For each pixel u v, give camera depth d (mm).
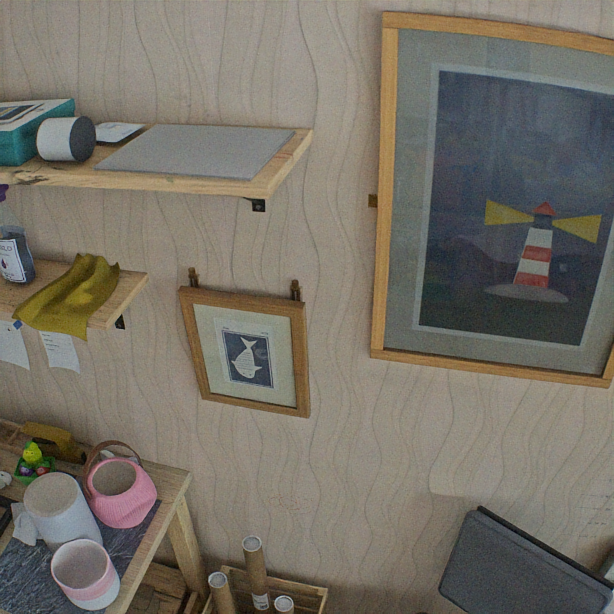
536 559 1158
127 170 819
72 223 1190
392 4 805
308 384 1246
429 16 782
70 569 1234
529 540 1209
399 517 1453
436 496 1374
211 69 934
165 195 1095
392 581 1645
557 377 1070
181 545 1653
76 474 1531
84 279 1186
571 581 1101
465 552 1305
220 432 1433
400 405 1236
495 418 1192
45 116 909
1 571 1246
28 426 1520
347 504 1472
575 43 743
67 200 1160
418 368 1170
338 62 878
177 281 1202
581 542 1357
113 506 1288
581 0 722
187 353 1309
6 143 853
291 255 1099
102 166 833
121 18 914
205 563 1861
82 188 1133
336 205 1019
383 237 1006
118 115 1022
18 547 1312
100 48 954
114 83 988
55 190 1153
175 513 1551
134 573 1281
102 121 1037
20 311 1065
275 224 1071
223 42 902
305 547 1640
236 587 1810
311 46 874
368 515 1478
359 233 1038
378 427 1288
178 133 938
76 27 939
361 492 1430
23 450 1559
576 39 739
